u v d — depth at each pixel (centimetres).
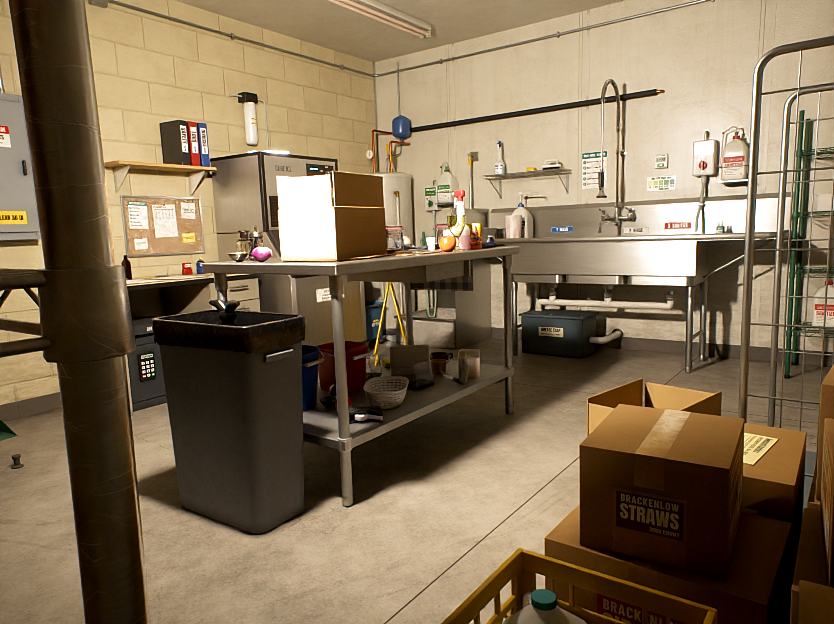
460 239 292.6
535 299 510.7
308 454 284.2
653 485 109.8
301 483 223.8
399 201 554.3
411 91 576.3
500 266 546.6
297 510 223.2
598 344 503.7
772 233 364.6
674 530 109.0
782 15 404.3
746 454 142.5
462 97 546.1
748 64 418.3
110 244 25.9
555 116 499.4
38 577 190.7
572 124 492.3
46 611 173.3
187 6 435.0
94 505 26.1
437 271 306.5
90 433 25.6
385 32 507.9
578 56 482.6
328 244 226.0
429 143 572.4
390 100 591.5
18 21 23.5
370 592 175.0
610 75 470.5
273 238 424.8
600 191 438.7
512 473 254.3
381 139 604.0
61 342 24.6
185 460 226.5
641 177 467.2
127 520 26.9
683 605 97.5
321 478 256.2
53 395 376.2
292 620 164.0
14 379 359.2
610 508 114.5
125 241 405.8
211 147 455.8
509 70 517.1
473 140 545.4
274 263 232.0
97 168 25.1
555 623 100.6
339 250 226.4
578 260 436.8
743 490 131.9
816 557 105.5
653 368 425.4
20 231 346.1
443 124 554.6
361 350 293.6
